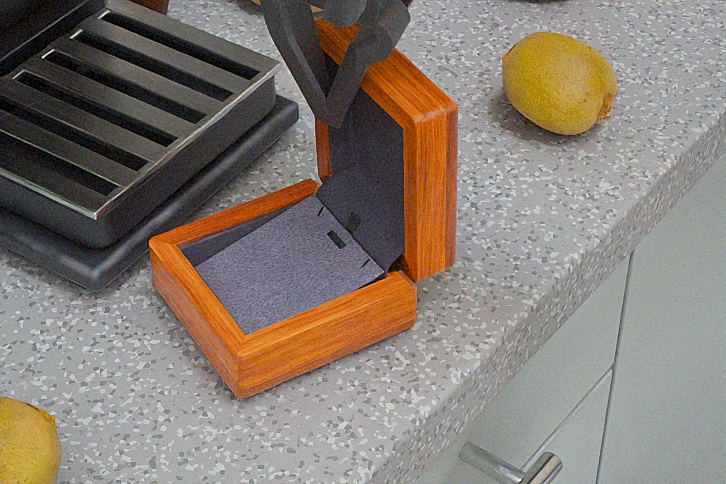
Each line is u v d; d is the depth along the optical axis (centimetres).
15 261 71.1
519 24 85.2
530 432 85.0
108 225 67.6
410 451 64.4
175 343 67.3
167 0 83.8
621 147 77.3
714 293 103.5
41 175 68.3
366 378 65.8
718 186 94.6
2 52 74.6
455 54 83.1
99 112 75.3
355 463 62.4
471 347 67.1
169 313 68.6
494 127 78.4
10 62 74.8
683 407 108.9
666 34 84.5
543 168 76.1
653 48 83.5
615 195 74.6
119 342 67.3
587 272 72.9
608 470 100.2
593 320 85.9
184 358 66.6
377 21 58.2
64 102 72.2
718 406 117.0
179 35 76.2
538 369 82.0
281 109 76.2
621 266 86.1
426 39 84.1
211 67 74.3
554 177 75.6
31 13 77.0
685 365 104.9
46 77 73.6
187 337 67.5
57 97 76.2
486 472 77.0
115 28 76.6
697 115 79.2
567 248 71.8
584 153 76.9
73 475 61.9
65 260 68.3
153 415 64.2
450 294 69.5
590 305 84.5
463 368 66.2
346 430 63.6
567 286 71.5
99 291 68.4
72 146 69.8
